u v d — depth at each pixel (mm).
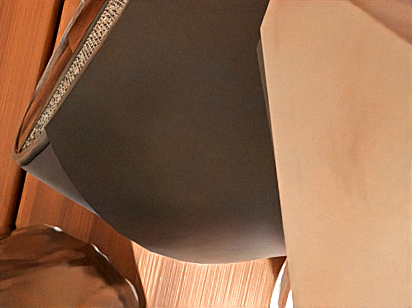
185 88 133
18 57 247
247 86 131
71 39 198
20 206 246
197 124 135
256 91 132
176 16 129
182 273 239
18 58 247
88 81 135
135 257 241
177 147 138
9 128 247
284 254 166
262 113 133
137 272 240
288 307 193
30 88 247
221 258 169
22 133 186
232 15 128
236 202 144
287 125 50
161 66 132
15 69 247
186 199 146
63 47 206
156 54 131
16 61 247
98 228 242
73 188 160
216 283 238
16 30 248
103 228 242
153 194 146
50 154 153
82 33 182
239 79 131
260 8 128
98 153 142
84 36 176
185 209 148
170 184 143
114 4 160
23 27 248
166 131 137
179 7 129
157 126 137
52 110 160
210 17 129
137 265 240
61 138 143
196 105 133
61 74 177
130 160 142
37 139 153
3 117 247
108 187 147
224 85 132
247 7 128
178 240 158
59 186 164
